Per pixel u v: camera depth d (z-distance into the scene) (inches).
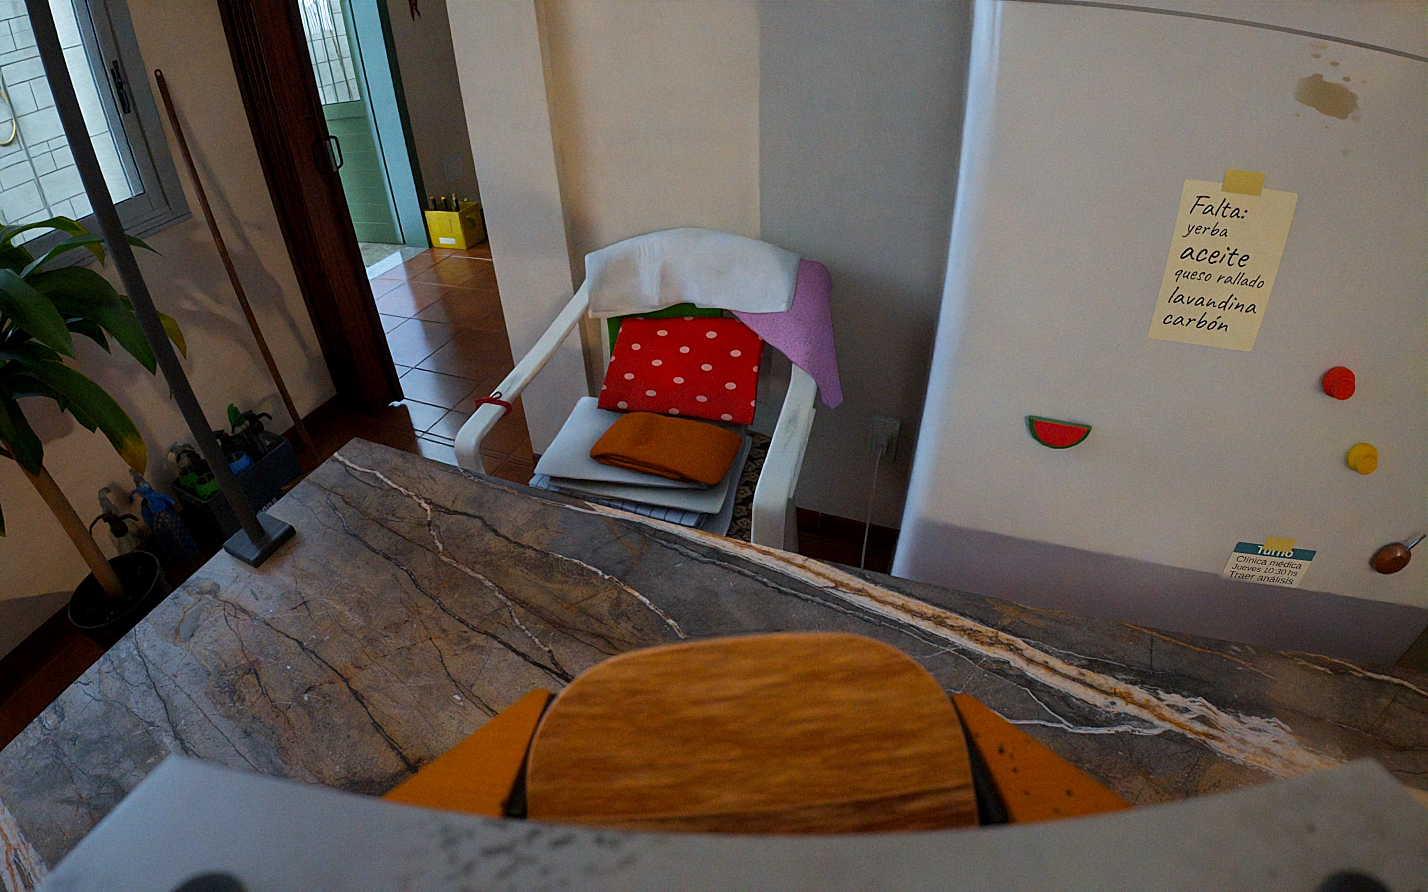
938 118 42.30
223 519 68.28
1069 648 18.22
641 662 3.03
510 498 26.97
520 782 2.99
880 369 54.38
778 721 2.87
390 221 158.78
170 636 21.17
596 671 3.04
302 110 71.85
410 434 88.57
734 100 47.94
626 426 47.33
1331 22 12.40
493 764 3.07
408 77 139.74
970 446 24.54
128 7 55.43
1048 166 18.35
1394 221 13.75
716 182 52.12
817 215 49.92
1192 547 22.11
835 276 51.90
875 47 41.66
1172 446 20.70
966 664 18.39
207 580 23.65
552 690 19.11
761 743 2.84
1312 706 14.48
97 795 15.56
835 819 2.69
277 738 17.76
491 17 51.01
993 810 2.61
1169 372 19.57
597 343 66.55
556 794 2.88
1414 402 15.49
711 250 49.77
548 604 22.05
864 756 2.76
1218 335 18.16
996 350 22.15
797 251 52.22
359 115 145.21
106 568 50.05
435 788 2.87
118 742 17.24
